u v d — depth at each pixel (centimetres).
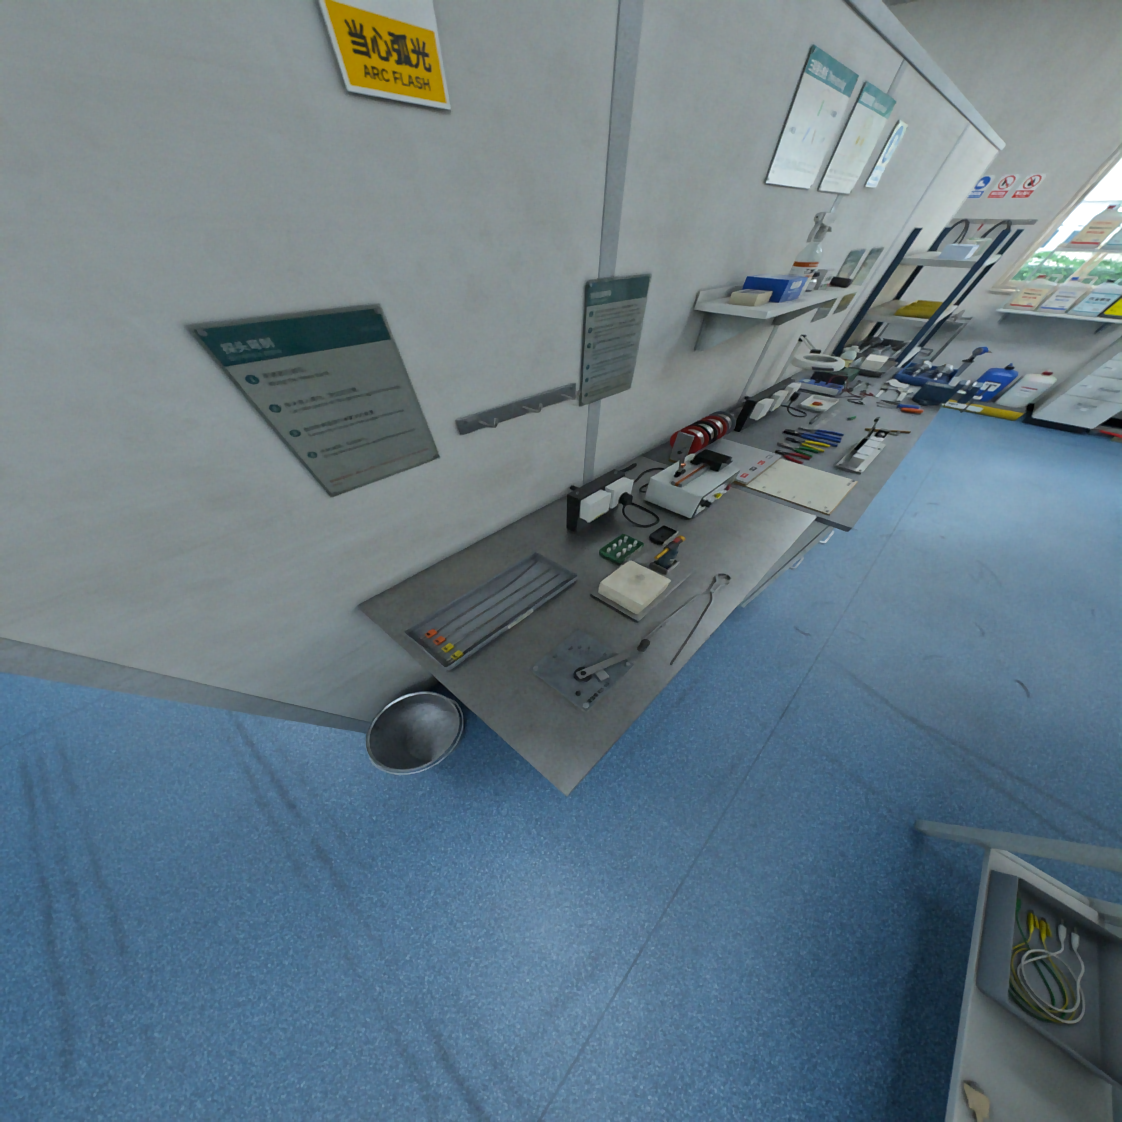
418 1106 77.3
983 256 180.9
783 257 114.1
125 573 48.4
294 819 113.5
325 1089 78.6
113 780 120.6
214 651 65.6
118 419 38.8
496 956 93.0
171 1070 80.1
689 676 150.7
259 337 41.9
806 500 116.5
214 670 68.3
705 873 105.4
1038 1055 71.8
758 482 124.1
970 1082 69.5
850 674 152.3
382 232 43.6
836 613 175.9
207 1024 84.7
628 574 82.7
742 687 147.4
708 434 126.5
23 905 98.7
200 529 51.1
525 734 63.2
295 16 30.6
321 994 88.2
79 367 34.8
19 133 26.2
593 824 113.5
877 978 91.2
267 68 31.3
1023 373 355.9
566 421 92.6
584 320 74.6
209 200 33.6
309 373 47.5
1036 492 257.7
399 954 93.1
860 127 96.0
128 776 121.5
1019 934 83.9
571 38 43.9
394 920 97.5
